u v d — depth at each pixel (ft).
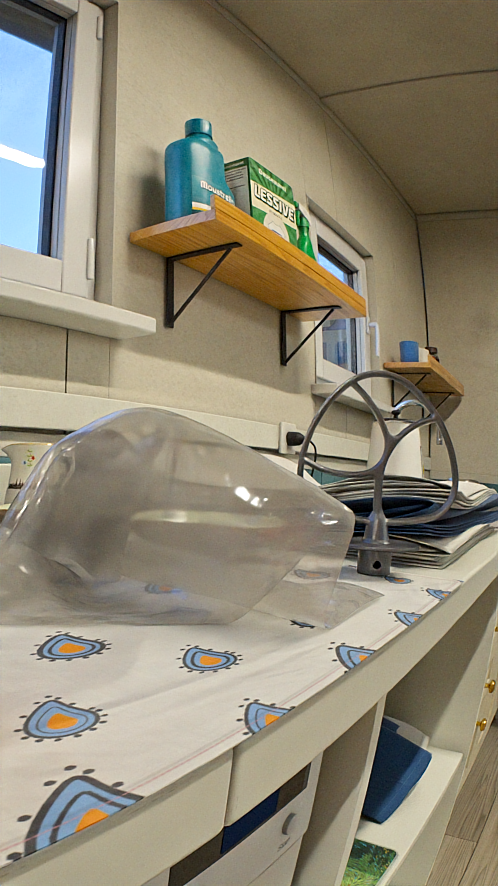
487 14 2.802
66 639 0.880
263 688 0.683
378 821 2.569
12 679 0.703
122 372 3.435
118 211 3.266
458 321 7.983
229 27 3.983
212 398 4.096
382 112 5.311
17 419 2.851
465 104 4.539
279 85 4.652
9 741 0.535
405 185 7.158
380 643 0.851
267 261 3.495
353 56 4.304
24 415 2.878
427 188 7.056
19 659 0.780
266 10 3.821
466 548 2.033
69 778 0.470
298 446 4.945
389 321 6.910
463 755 3.197
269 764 0.614
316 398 5.314
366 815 2.635
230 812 0.571
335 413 5.664
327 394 5.182
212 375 4.074
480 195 6.736
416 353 6.537
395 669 0.947
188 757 0.511
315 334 5.206
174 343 3.748
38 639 0.875
